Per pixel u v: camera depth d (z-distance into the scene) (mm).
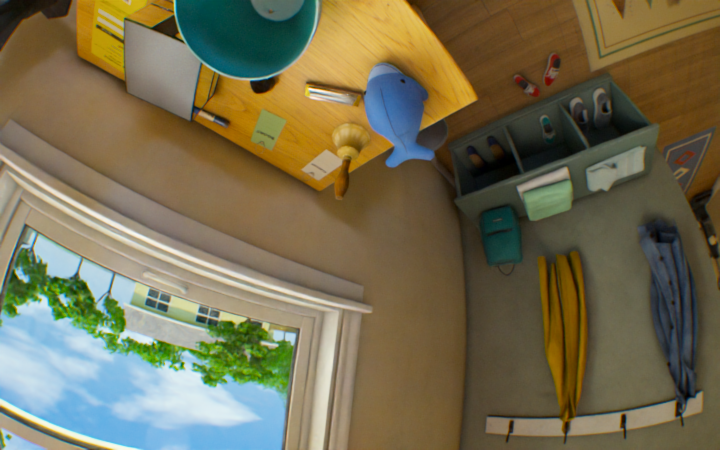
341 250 697
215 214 461
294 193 632
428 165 1370
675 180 514
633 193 705
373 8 251
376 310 729
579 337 688
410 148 377
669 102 559
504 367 927
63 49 184
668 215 531
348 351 594
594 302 733
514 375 872
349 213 766
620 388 477
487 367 989
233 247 461
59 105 205
